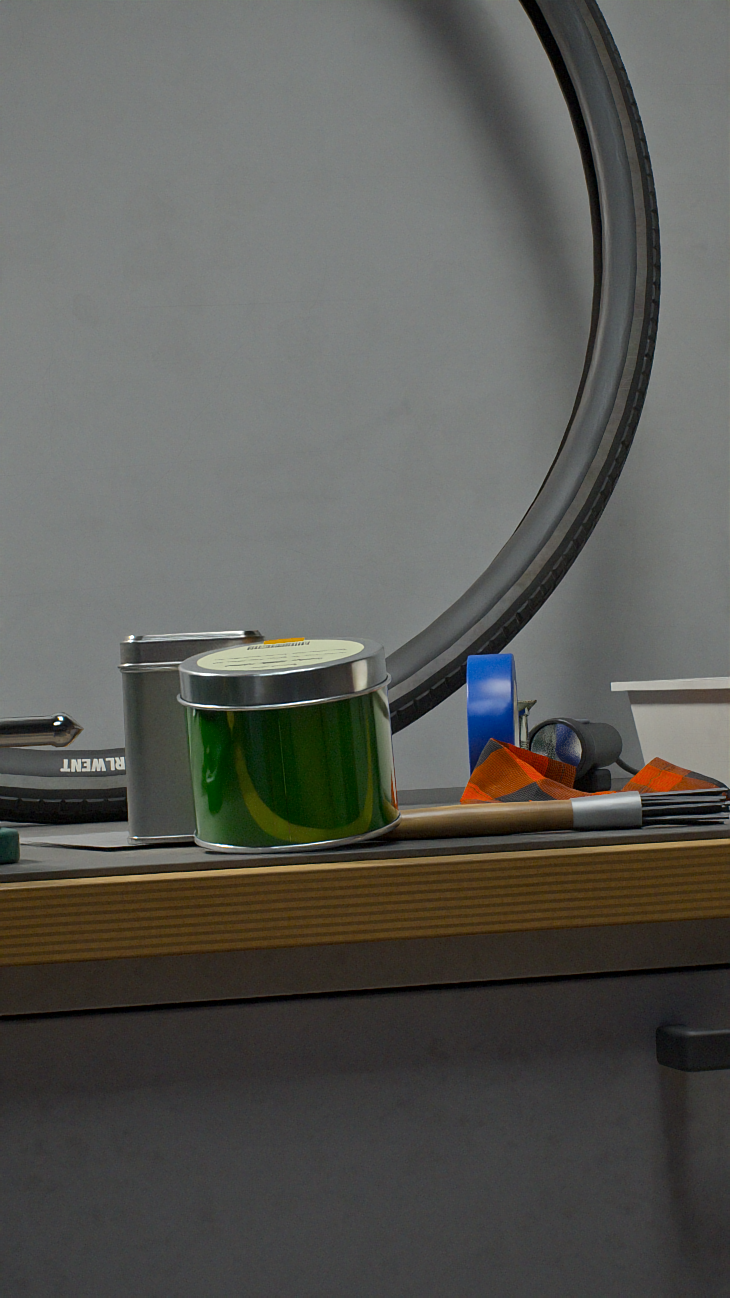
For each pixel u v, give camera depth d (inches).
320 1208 50.78
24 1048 49.63
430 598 76.84
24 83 74.54
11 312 74.37
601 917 51.18
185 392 75.39
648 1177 52.19
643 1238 52.15
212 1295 50.32
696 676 78.53
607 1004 52.06
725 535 78.78
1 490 74.25
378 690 52.14
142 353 75.15
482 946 51.49
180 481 75.33
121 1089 50.00
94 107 74.95
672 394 78.49
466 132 77.25
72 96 74.82
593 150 73.35
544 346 77.67
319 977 50.80
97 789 65.99
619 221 72.75
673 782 59.41
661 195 78.50
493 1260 51.50
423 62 77.01
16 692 74.26
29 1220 49.60
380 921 50.25
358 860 51.33
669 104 78.59
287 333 76.04
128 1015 50.06
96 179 74.93
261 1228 50.53
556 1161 51.79
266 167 75.98
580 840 52.27
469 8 77.32
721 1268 52.48
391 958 51.10
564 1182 51.82
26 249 74.49
